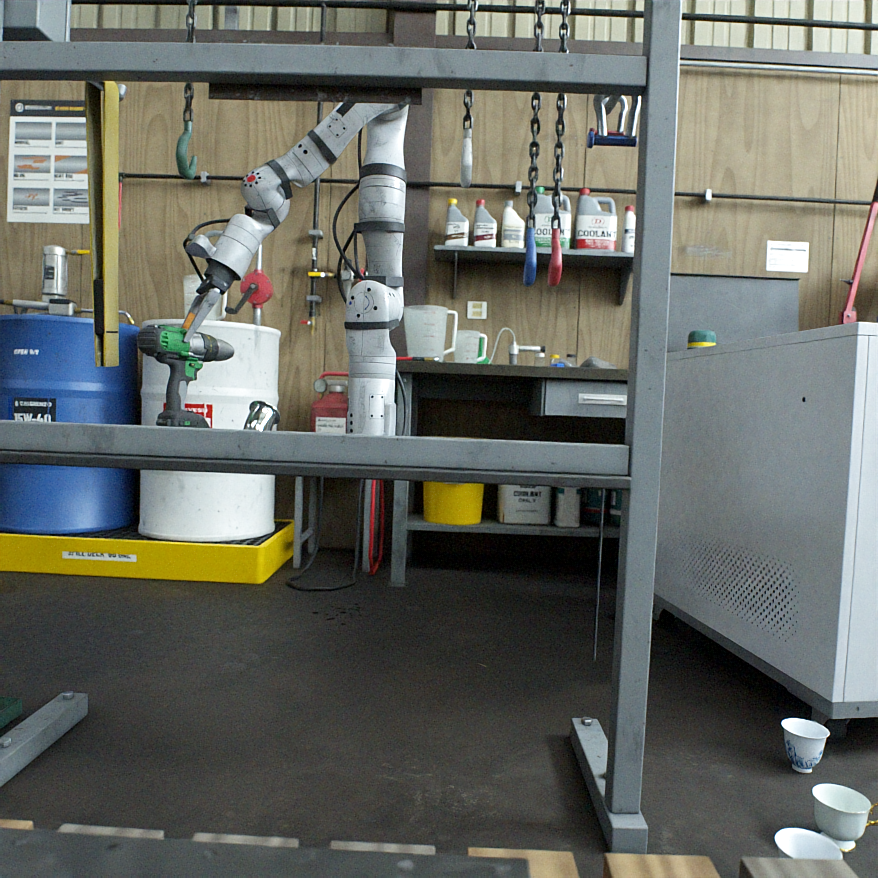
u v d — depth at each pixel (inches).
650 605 43.99
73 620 84.54
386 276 52.86
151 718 59.56
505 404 130.55
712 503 75.70
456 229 123.43
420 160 127.60
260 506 113.17
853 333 54.81
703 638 87.59
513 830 45.67
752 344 68.97
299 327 130.49
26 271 130.79
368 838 44.20
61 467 107.52
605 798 46.18
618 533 114.92
